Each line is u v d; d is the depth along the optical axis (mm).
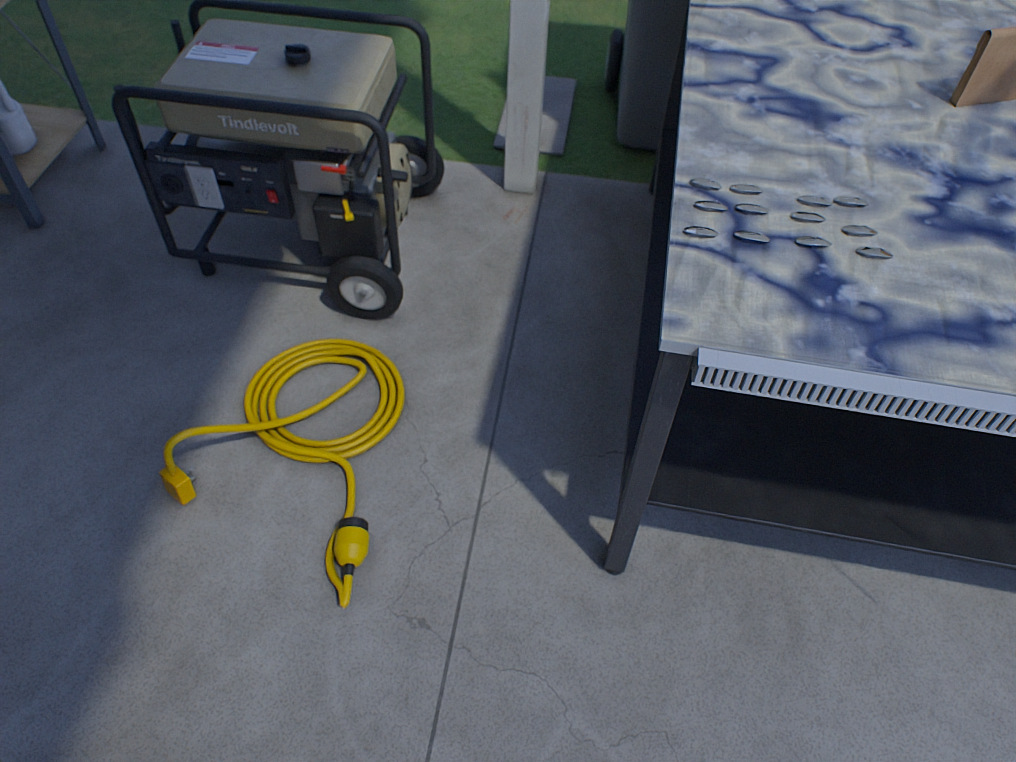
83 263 2155
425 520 1685
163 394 1881
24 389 1881
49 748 1388
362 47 1861
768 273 1147
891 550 1665
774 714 1451
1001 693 1484
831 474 1504
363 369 1913
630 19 2199
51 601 1555
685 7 2130
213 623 1535
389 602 1569
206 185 1875
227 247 2207
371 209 1882
